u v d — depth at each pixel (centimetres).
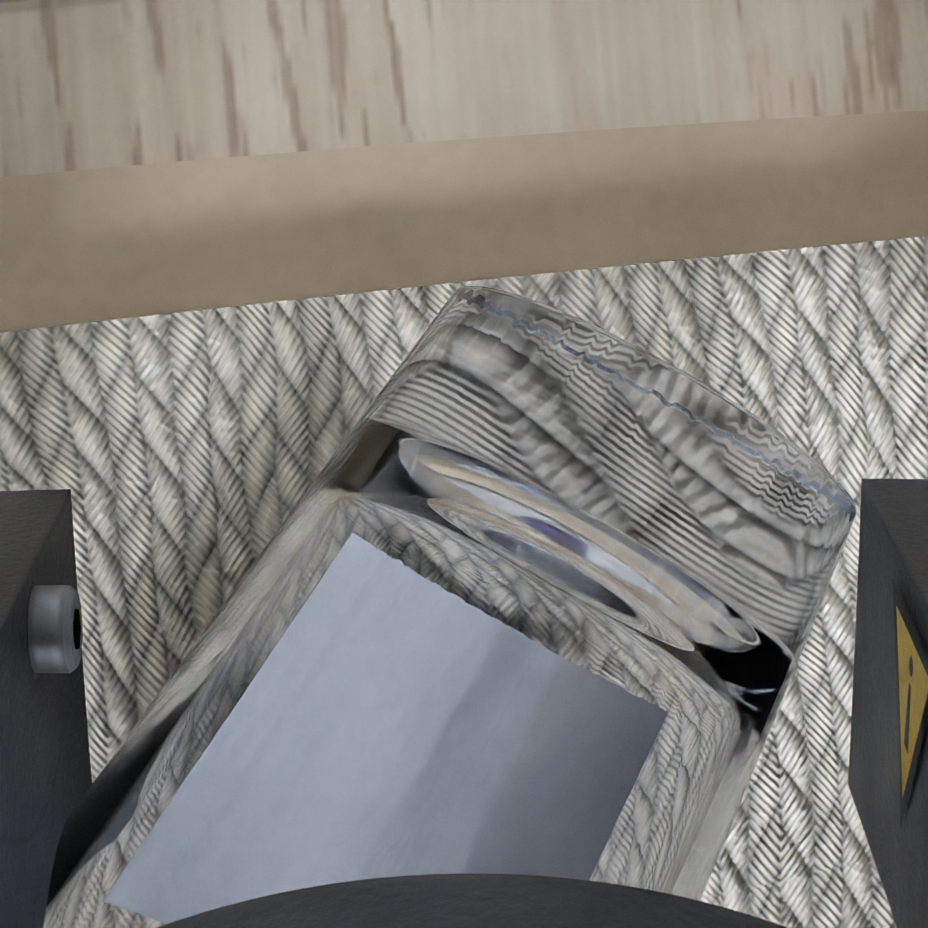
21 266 19.6
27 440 19.4
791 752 20.3
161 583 19.6
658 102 20.2
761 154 20.3
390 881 8.3
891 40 20.4
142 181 19.7
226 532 19.6
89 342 19.4
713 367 20.0
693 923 8.1
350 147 19.9
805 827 20.3
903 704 15.9
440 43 19.9
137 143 19.7
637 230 20.2
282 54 19.8
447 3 19.9
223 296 19.8
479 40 20.0
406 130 20.0
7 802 15.1
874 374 20.1
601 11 20.1
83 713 18.2
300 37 19.8
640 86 20.2
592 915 8.0
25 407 19.3
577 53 20.1
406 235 20.0
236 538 19.6
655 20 20.1
